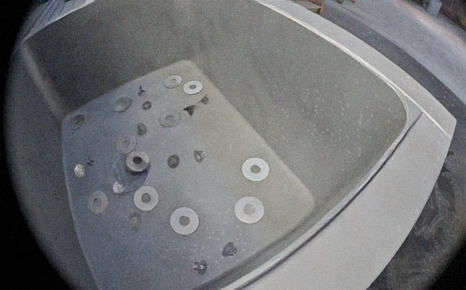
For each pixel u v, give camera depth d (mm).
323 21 259
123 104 480
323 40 231
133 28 447
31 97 285
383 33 2454
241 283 80
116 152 394
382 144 190
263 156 416
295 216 341
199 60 556
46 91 357
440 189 1009
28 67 283
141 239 291
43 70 333
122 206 323
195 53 562
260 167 397
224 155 412
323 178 323
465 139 1309
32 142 247
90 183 340
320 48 240
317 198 343
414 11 4134
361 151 235
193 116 469
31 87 293
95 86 466
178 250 289
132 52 485
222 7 370
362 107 222
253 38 336
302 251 91
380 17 2958
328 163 304
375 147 206
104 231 285
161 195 348
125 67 496
